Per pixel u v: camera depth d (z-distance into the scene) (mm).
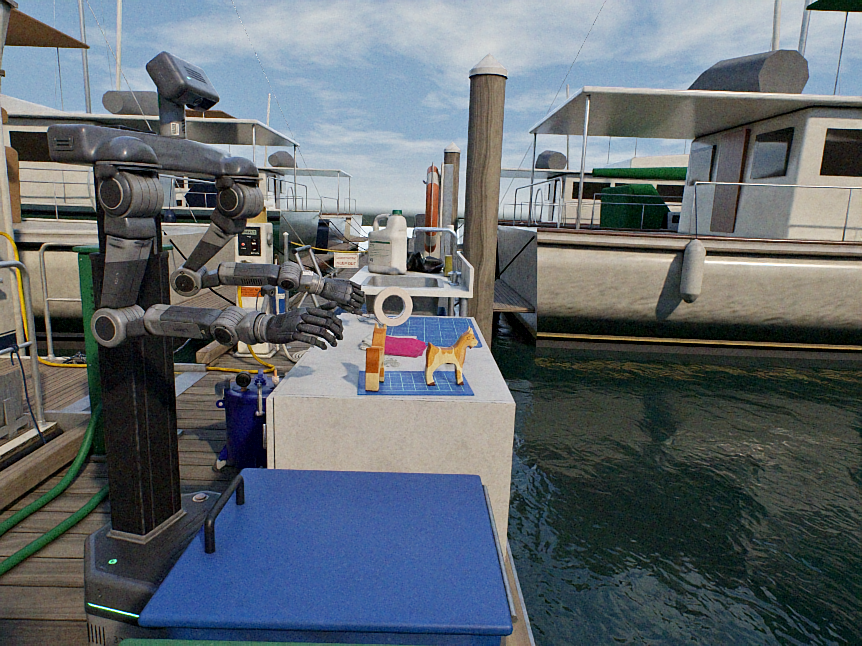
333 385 1237
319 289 1777
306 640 715
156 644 653
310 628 700
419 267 2865
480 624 705
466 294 2196
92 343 2579
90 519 2175
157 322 1267
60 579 1824
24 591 1763
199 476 2551
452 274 2381
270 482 1047
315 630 702
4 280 4433
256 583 765
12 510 2224
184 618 699
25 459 2361
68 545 2006
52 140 1221
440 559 831
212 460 2713
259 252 4444
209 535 821
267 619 701
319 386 1227
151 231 1288
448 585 774
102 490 2309
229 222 1643
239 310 1243
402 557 833
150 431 1591
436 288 2261
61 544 2010
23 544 2003
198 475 2560
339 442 1173
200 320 1231
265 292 1276
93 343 2579
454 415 1164
